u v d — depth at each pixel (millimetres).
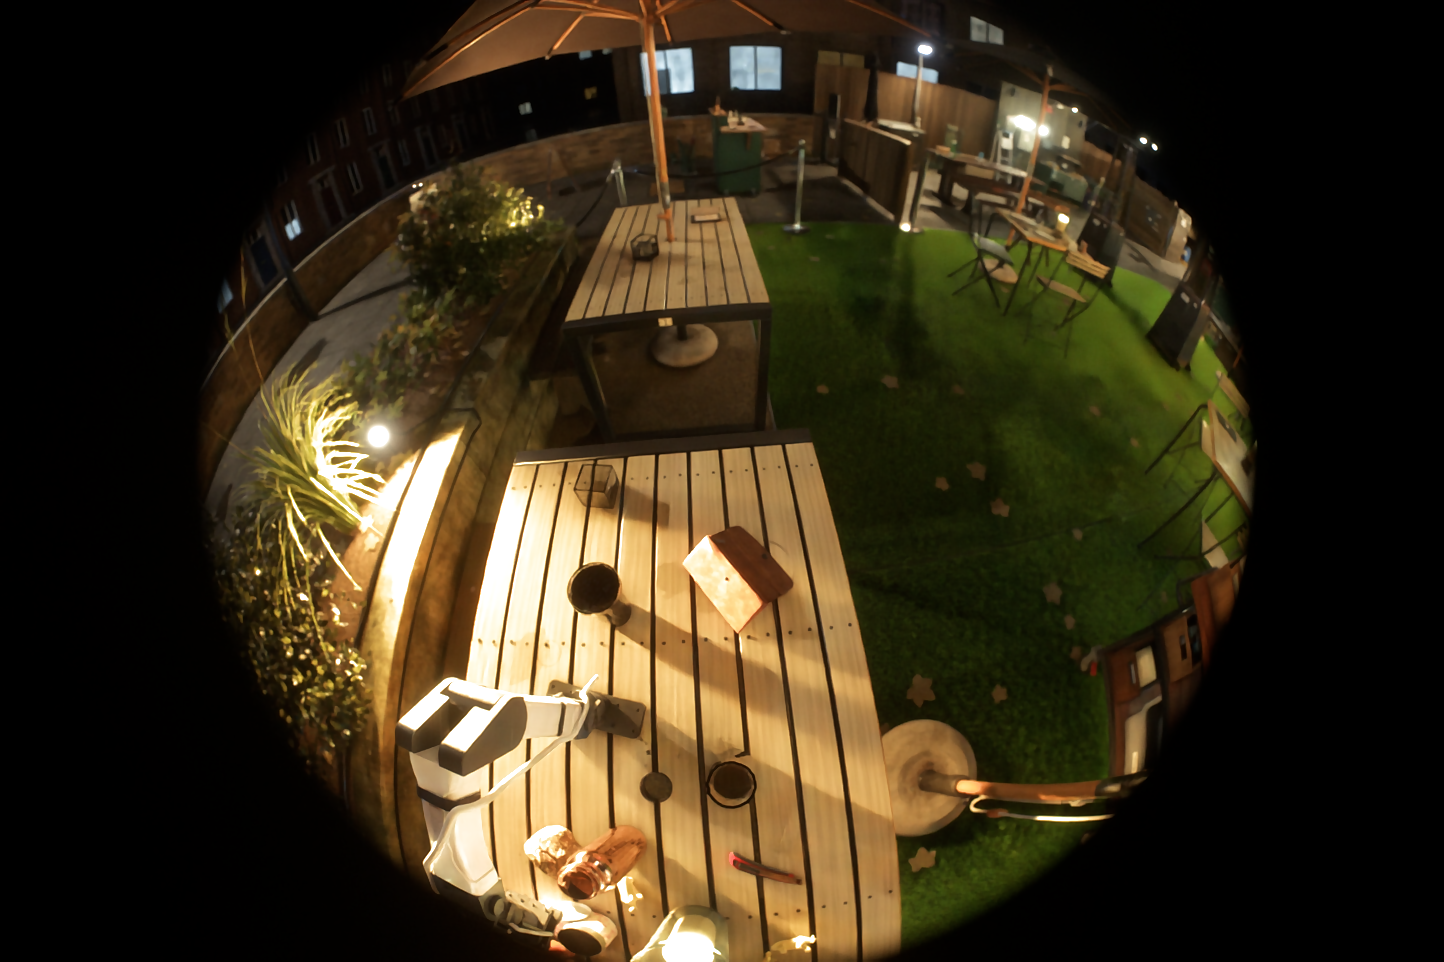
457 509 1212
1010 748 1045
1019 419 2086
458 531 1203
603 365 2481
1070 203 6379
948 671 1280
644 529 895
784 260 3396
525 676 684
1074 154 5649
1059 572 1473
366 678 706
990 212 4872
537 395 1964
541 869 415
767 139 6252
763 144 6524
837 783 552
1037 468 1853
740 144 4313
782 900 410
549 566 840
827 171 5840
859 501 1791
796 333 2640
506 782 304
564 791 545
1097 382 2316
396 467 1169
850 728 614
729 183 4738
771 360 2454
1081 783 368
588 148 6261
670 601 787
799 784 561
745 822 518
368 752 576
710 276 1657
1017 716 1117
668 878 446
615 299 1568
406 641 825
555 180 6529
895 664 1326
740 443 1047
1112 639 1215
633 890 409
